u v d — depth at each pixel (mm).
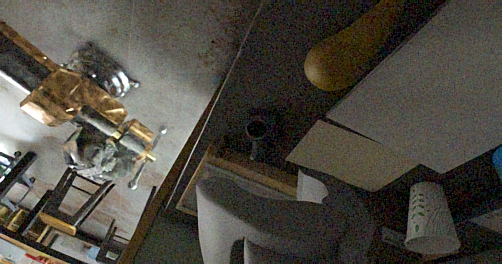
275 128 433
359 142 441
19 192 4395
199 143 552
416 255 485
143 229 890
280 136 474
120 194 3109
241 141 514
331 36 296
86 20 1372
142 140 1663
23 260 4880
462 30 269
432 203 438
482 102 324
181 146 2046
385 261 457
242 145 523
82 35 1456
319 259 140
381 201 532
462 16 259
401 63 316
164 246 888
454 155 401
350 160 479
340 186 196
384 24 262
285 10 311
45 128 2376
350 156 472
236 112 458
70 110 1340
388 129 396
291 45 343
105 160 1459
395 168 467
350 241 136
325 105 402
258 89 409
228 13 1175
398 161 453
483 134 358
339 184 200
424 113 359
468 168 425
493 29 258
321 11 302
